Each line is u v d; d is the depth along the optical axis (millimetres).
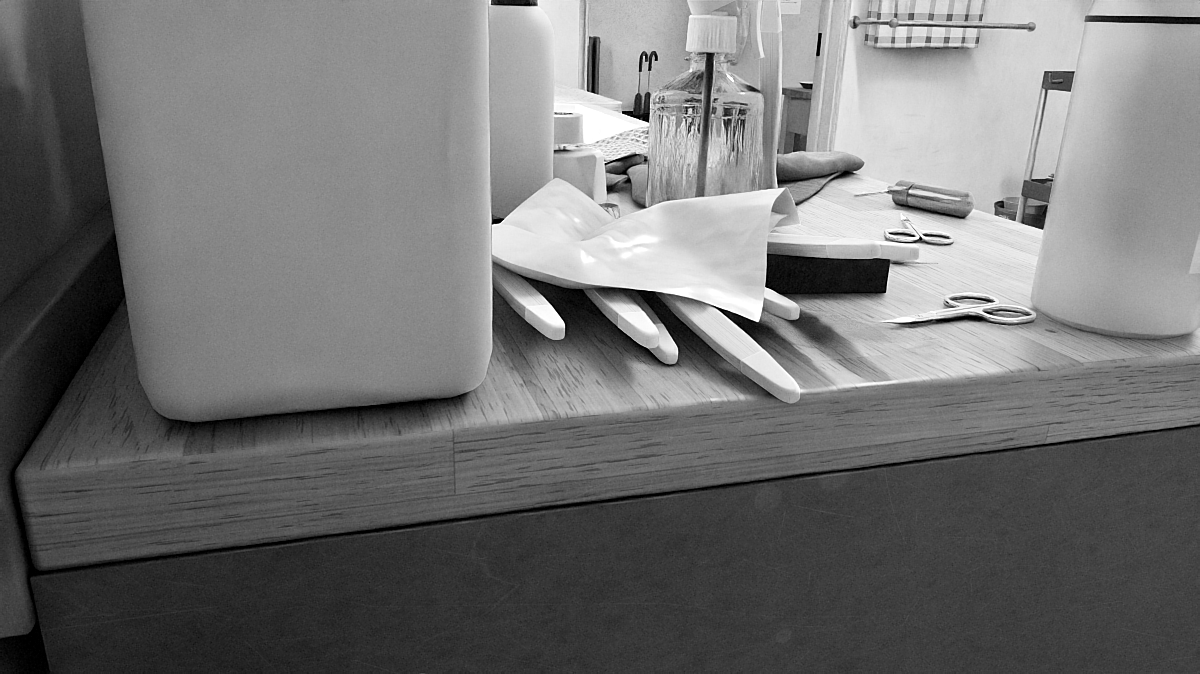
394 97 299
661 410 355
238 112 286
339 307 317
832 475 390
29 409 323
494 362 394
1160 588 478
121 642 323
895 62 3244
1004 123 3460
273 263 305
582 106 1505
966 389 394
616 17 5501
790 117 3699
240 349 311
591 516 361
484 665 371
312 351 319
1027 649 465
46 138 441
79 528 305
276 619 337
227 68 281
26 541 310
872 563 413
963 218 710
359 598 344
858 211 726
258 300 307
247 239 300
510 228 457
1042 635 464
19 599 302
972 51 3317
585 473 354
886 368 399
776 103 602
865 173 3362
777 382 362
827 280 502
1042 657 470
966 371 398
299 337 316
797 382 381
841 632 423
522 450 342
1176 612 489
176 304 300
